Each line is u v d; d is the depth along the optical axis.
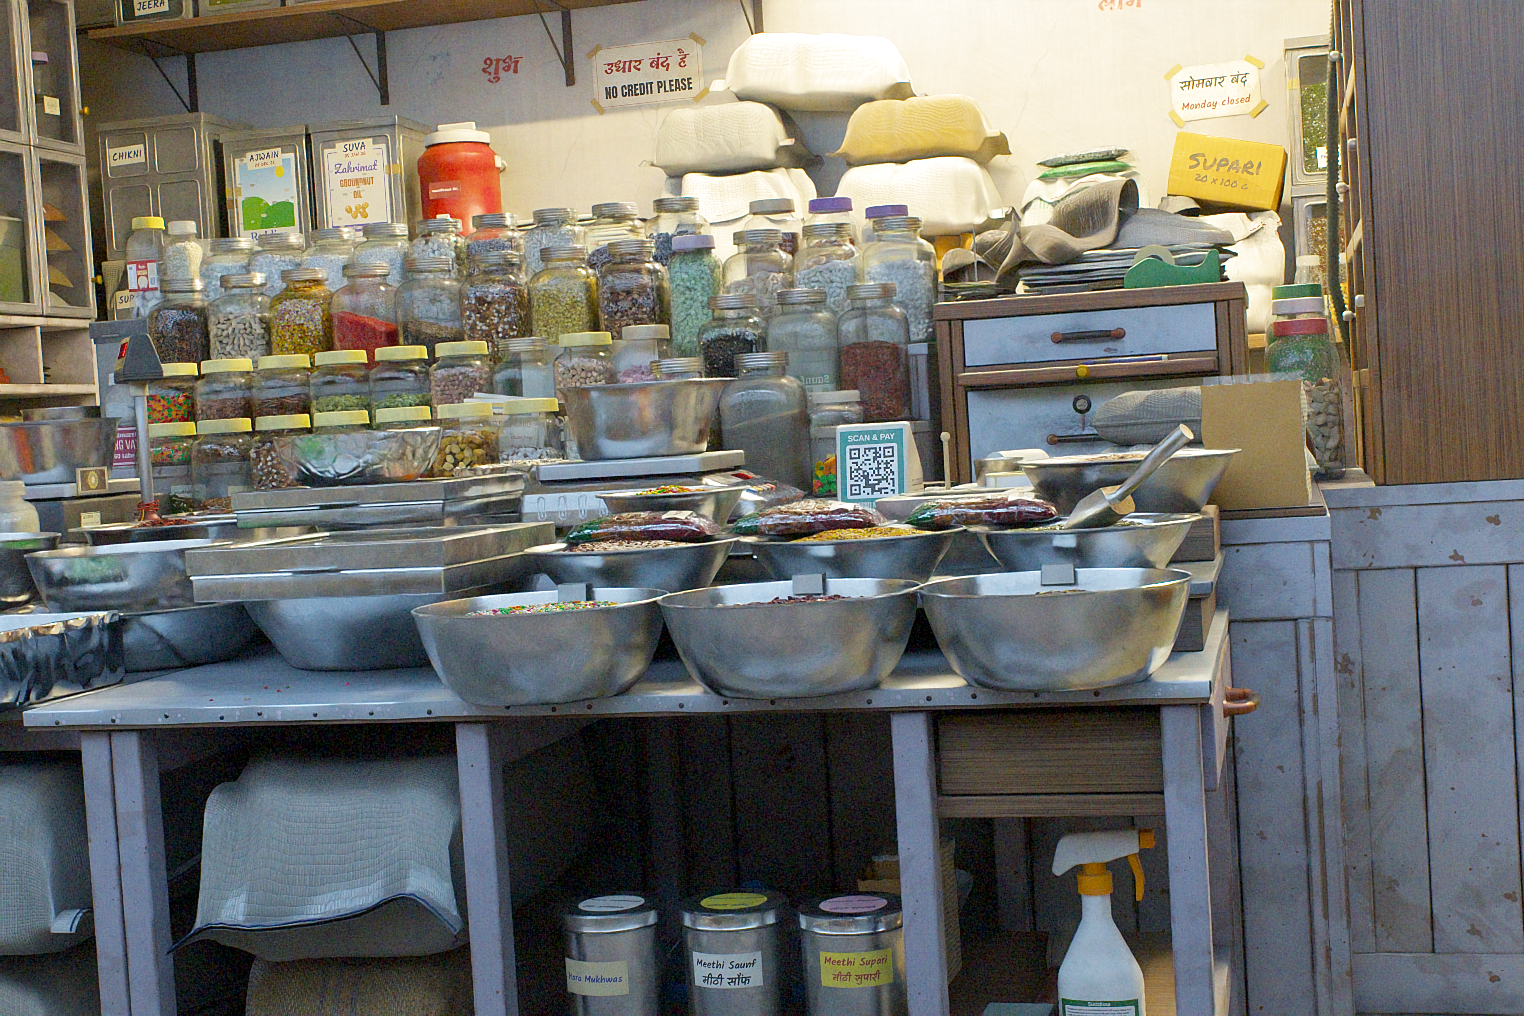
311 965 2.145
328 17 5.262
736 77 4.958
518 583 2.319
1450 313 2.934
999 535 2.020
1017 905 2.459
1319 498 2.539
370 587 2.091
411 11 5.251
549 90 5.381
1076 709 2.286
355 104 5.521
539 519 2.628
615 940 2.028
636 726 2.616
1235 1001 2.400
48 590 2.413
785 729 2.568
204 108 5.634
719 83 4.965
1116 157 4.804
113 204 5.343
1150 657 1.776
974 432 3.297
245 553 2.133
